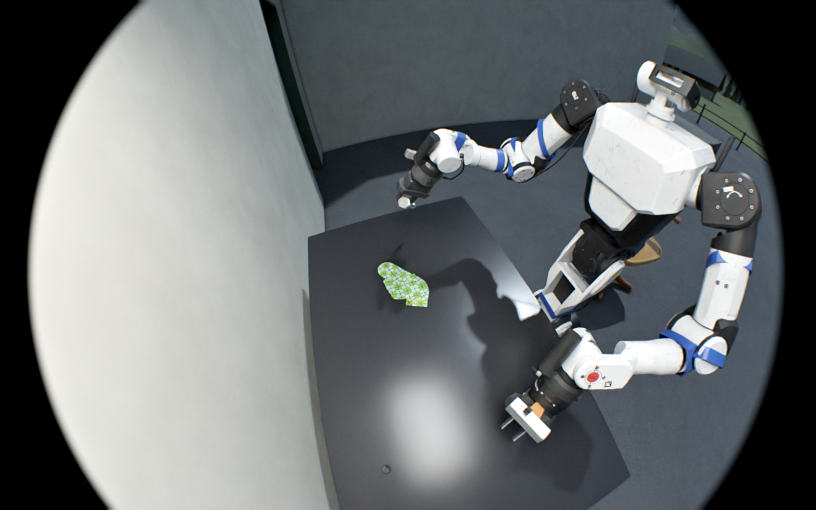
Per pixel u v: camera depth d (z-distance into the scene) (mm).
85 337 162
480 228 1030
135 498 135
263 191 972
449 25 2464
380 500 475
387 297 858
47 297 113
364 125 3381
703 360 237
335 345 761
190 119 469
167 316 339
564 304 728
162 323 322
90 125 170
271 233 981
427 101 3323
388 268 935
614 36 2595
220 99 635
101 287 205
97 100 172
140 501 139
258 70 1047
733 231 207
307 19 2021
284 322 892
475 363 686
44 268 112
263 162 1021
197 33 441
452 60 2883
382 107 3237
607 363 317
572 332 379
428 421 598
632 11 2115
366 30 2331
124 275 255
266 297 798
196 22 421
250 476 388
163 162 372
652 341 328
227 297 564
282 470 510
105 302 209
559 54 2934
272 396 629
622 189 391
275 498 422
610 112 356
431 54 2765
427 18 2347
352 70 2708
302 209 1615
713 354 224
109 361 192
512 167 679
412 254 971
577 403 564
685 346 273
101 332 191
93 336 176
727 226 206
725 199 202
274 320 811
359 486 500
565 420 543
